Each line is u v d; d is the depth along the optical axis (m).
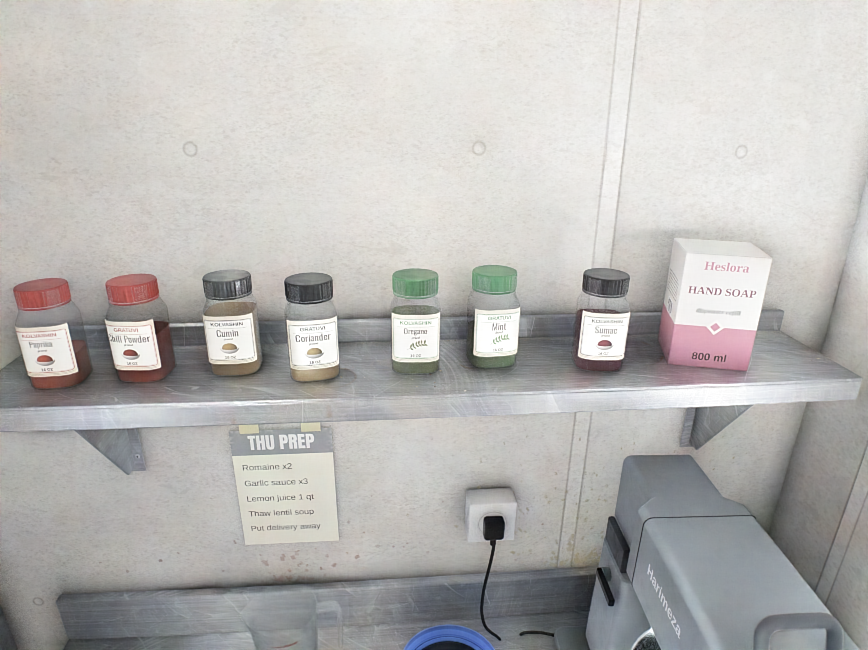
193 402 0.710
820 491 1.011
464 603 1.112
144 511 1.000
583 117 0.822
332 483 1.006
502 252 0.885
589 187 0.860
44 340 0.707
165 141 0.782
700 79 0.816
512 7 0.760
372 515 1.046
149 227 0.823
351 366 0.814
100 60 0.738
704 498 0.812
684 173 0.865
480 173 0.838
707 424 0.978
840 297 0.957
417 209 0.849
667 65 0.805
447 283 0.896
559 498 1.070
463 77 0.788
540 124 0.820
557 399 0.755
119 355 0.738
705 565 0.691
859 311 0.917
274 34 0.747
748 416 1.042
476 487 1.044
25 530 0.993
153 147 0.784
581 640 1.037
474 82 0.791
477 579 1.098
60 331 0.710
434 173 0.832
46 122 0.758
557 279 0.910
